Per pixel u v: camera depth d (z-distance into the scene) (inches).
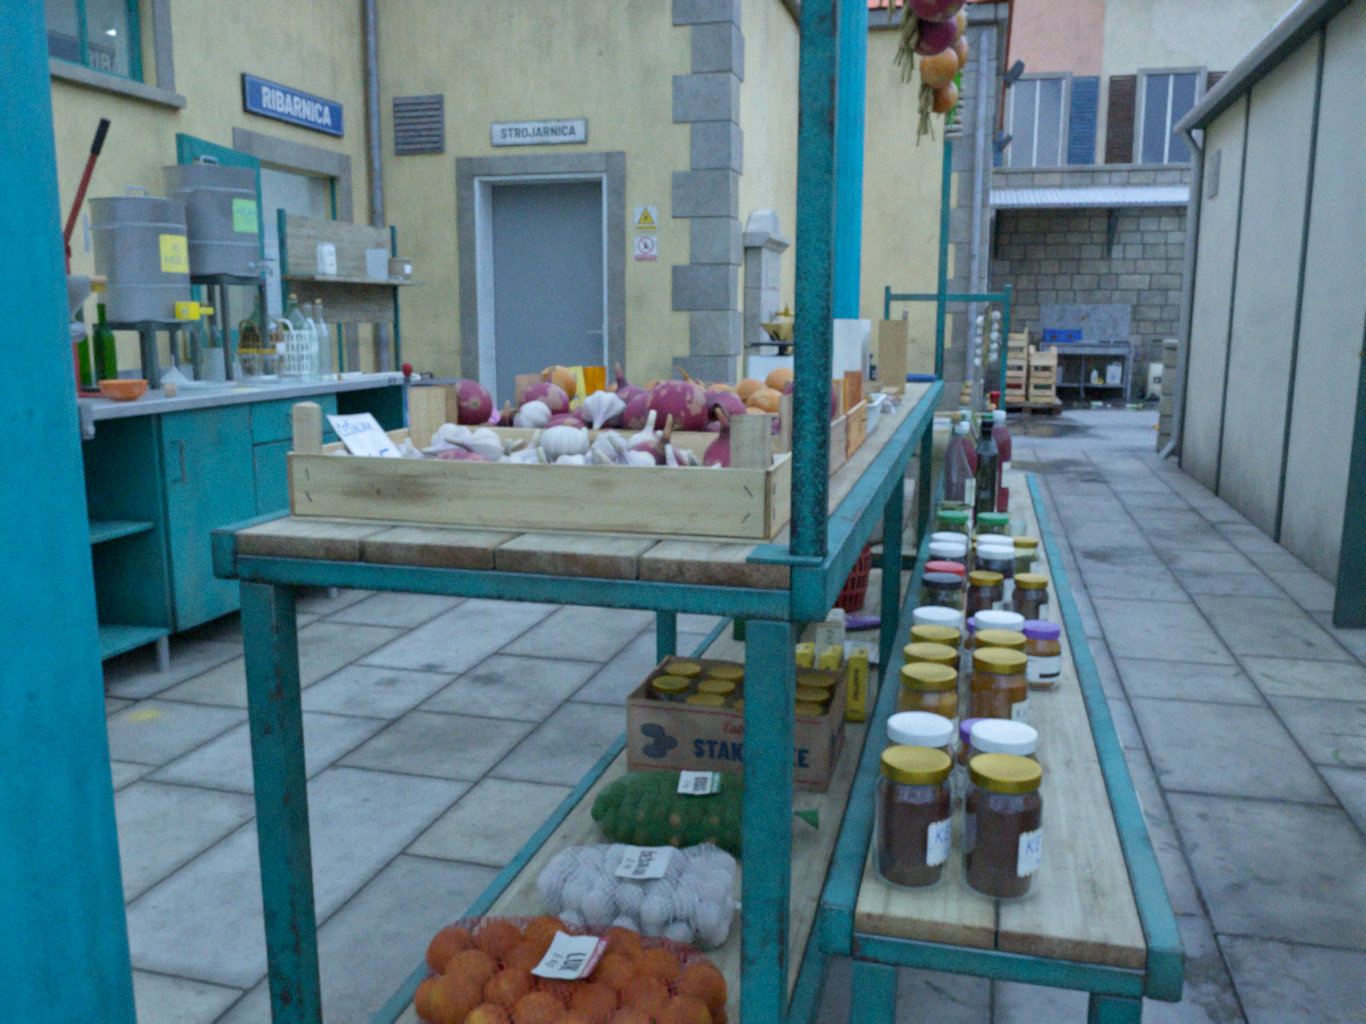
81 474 34.41
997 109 544.34
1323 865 92.61
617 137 303.68
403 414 196.37
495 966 54.48
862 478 57.71
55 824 32.75
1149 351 629.34
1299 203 222.72
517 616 169.75
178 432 139.92
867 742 54.60
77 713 33.61
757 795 39.28
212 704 130.62
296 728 44.97
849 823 45.80
